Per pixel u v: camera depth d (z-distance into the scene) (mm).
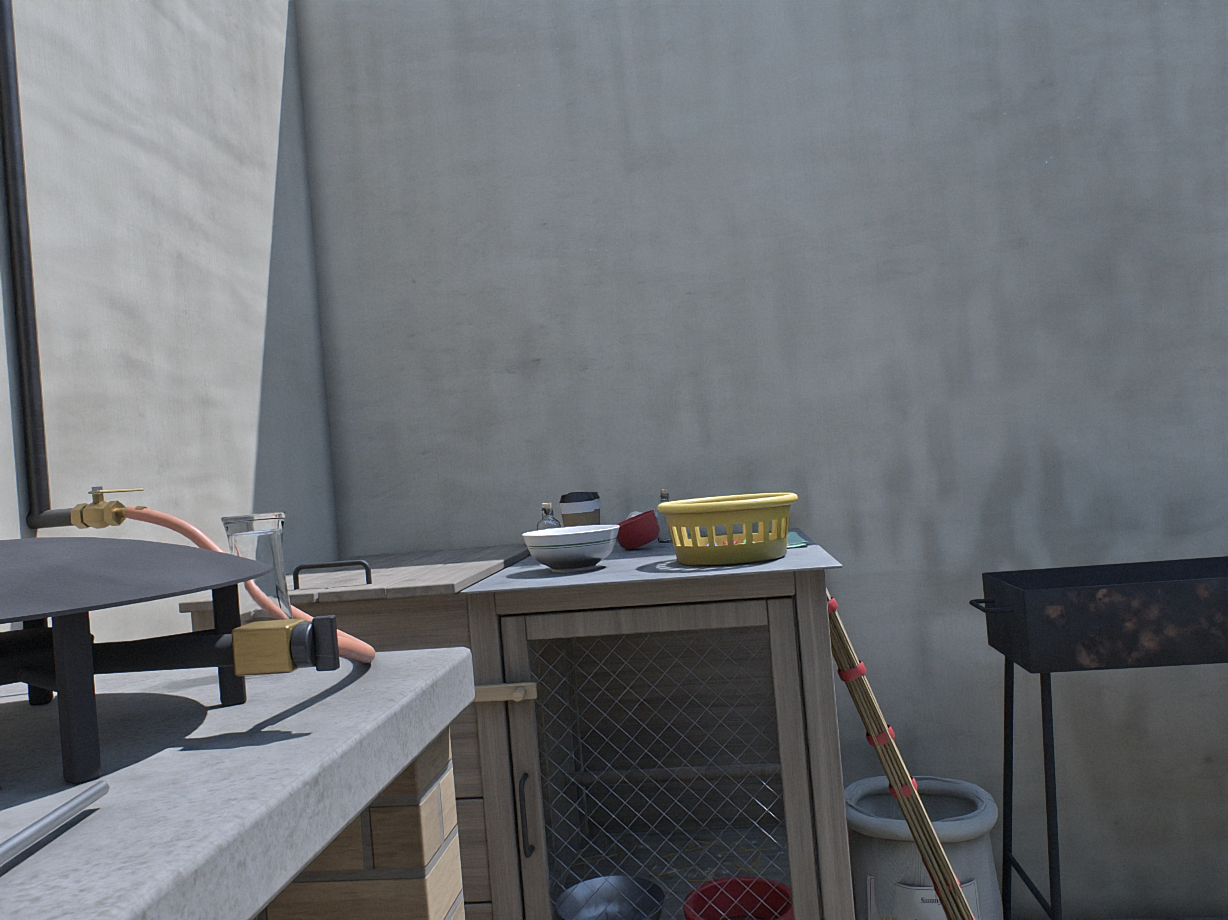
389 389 1973
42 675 635
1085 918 1802
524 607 1275
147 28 1442
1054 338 1811
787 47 1874
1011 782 1652
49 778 613
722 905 1472
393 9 1974
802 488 1869
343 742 647
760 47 1881
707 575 1215
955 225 1834
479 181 1950
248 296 1688
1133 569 1635
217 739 677
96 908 405
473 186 1952
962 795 1695
